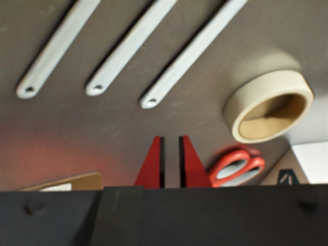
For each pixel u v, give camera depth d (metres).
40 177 0.700
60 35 0.525
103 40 0.560
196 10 0.571
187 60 0.610
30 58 0.546
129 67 0.603
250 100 0.683
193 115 0.706
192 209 0.202
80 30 0.540
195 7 0.567
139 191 0.210
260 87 0.683
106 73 0.586
